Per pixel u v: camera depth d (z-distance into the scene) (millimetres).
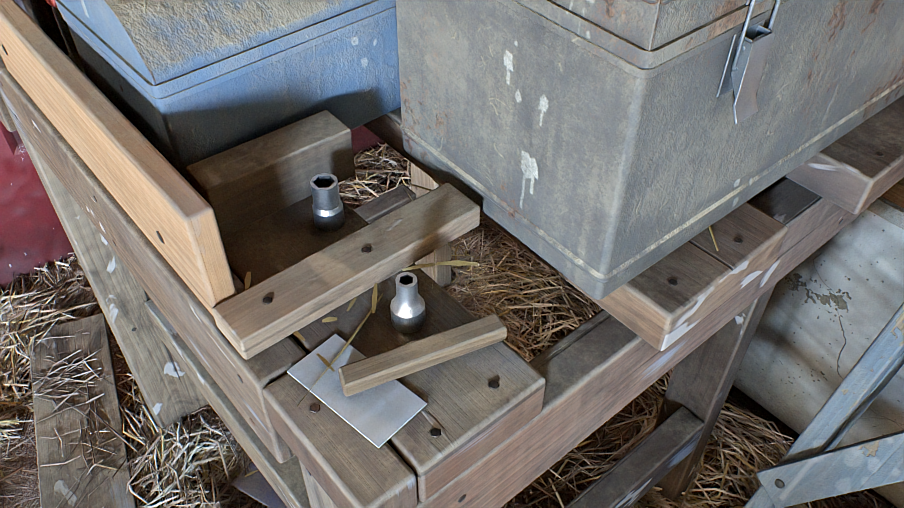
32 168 1395
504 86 493
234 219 562
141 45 508
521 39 459
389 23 620
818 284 1089
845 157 633
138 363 1133
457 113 549
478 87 515
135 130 506
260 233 568
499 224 573
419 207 560
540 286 1478
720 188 545
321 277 510
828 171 638
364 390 468
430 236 541
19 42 598
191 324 550
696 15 397
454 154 577
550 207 513
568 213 500
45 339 1382
